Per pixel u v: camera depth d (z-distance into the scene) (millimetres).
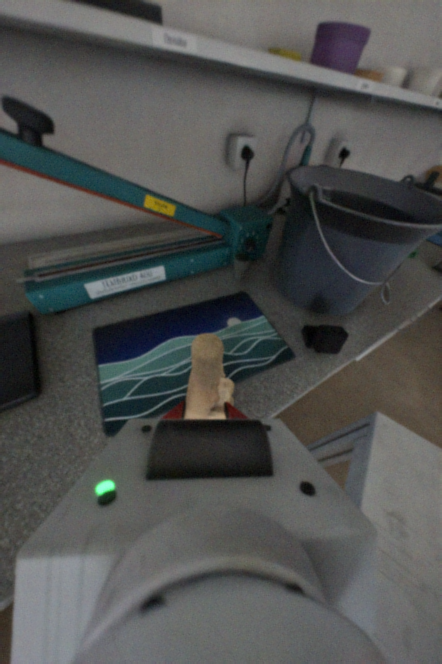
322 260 393
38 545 58
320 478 91
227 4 468
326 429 1214
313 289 446
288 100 672
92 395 318
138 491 79
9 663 650
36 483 246
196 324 427
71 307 415
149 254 461
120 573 52
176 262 472
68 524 65
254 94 612
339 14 589
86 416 298
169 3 427
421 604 216
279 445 117
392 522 256
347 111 812
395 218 469
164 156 599
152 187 636
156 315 431
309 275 430
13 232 539
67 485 248
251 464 91
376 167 1141
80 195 559
